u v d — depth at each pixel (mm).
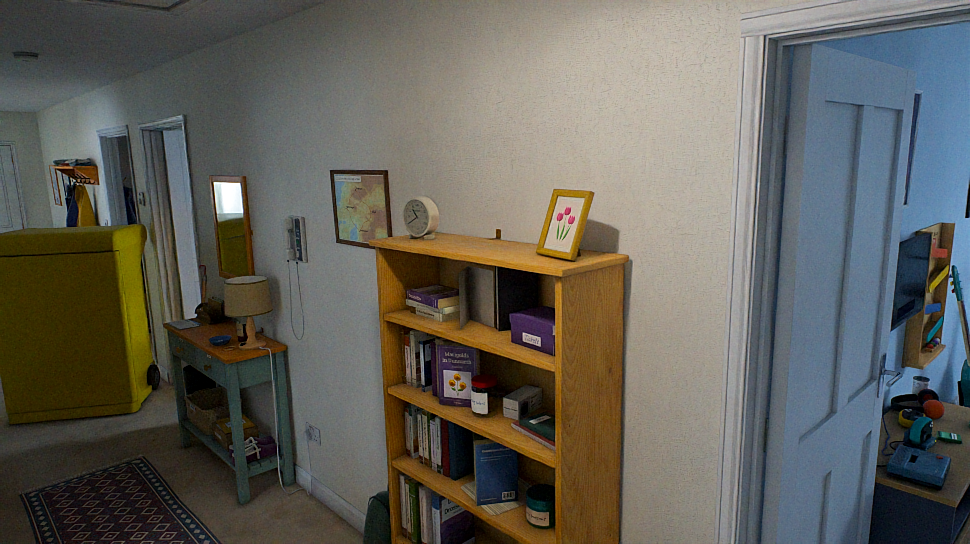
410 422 2182
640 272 1654
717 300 1507
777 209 1477
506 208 1985
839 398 1837
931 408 2786
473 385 1873
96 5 2499
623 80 1608
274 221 3232
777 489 1594
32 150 7747
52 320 4252
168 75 4076
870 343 2036
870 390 2054
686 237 1542
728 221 1458
